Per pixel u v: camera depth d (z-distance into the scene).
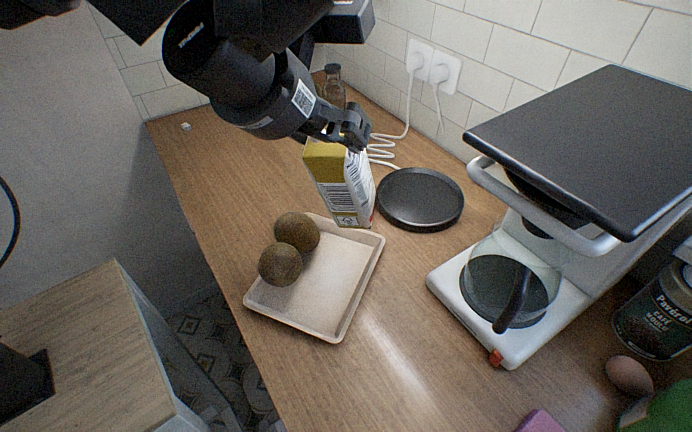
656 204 0.289
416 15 0.779
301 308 0.575
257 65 0.234
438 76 0.750
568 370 0.496
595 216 0.288
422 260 0.636
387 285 0.601
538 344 0.490
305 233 0.595
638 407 0.414
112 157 1.019
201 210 0.742
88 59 0.850
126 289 0.579
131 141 1.020
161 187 1.162
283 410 0.470
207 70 0.210
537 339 0.492
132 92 0.939
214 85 0.224
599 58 0.518
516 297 0.408
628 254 0.453
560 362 0.504
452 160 0.838
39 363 0.492
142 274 1.339
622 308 0.530
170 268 1.397
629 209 0.287
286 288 0.602
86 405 0.456
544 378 0.490
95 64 0.863
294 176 0.812
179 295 1.519
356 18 0.277
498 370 0.499
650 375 0.489
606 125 0.369
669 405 0.369
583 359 0.507
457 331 0.541
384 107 1.029
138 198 1.141
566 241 0.322
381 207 0.705
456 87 0.759
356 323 0.554
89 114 0.921
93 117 0.930
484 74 0.692
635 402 0.439
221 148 0.898
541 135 0.362
